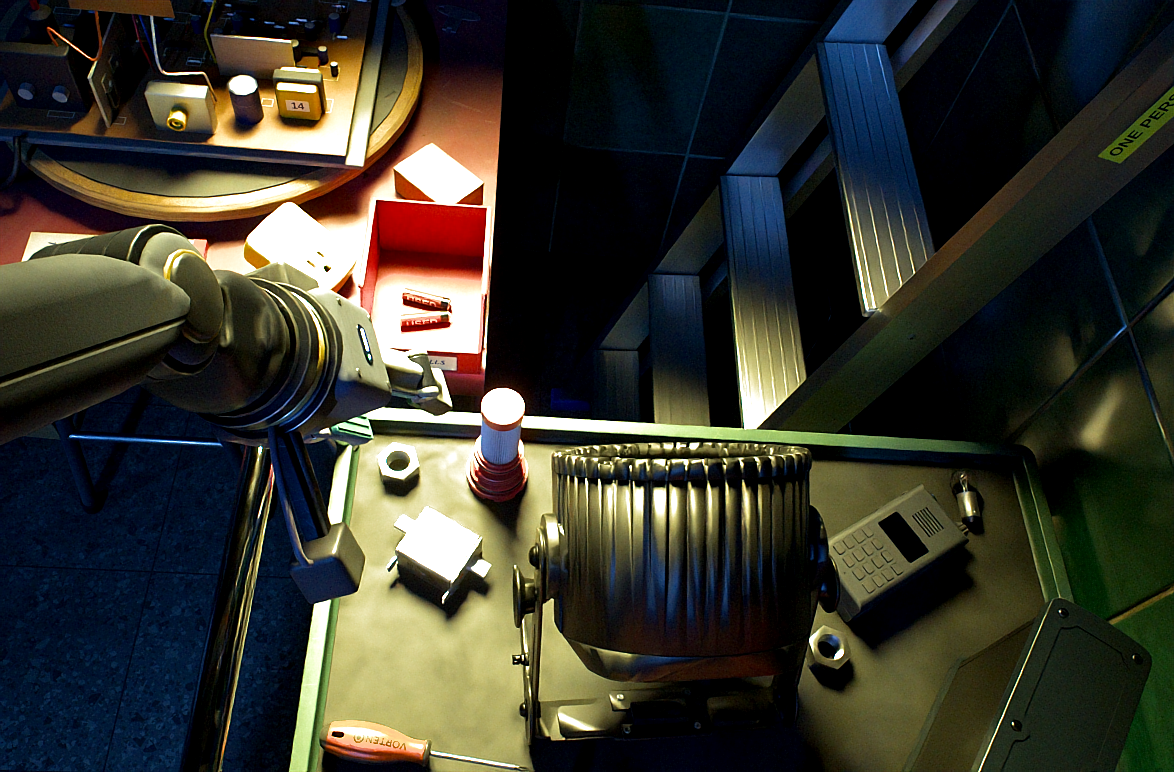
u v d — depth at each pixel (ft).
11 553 4.965
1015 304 3.060
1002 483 2.807
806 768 2.332
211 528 5.148
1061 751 1.923
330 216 2.975
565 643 2.426
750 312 3.617
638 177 5.296
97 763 4.505
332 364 1.353
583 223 5.621
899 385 3.882
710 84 4.745
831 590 2.121
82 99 2.774
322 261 2.742
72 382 0.842
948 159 3.579
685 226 4.290
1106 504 2.556
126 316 0.927
